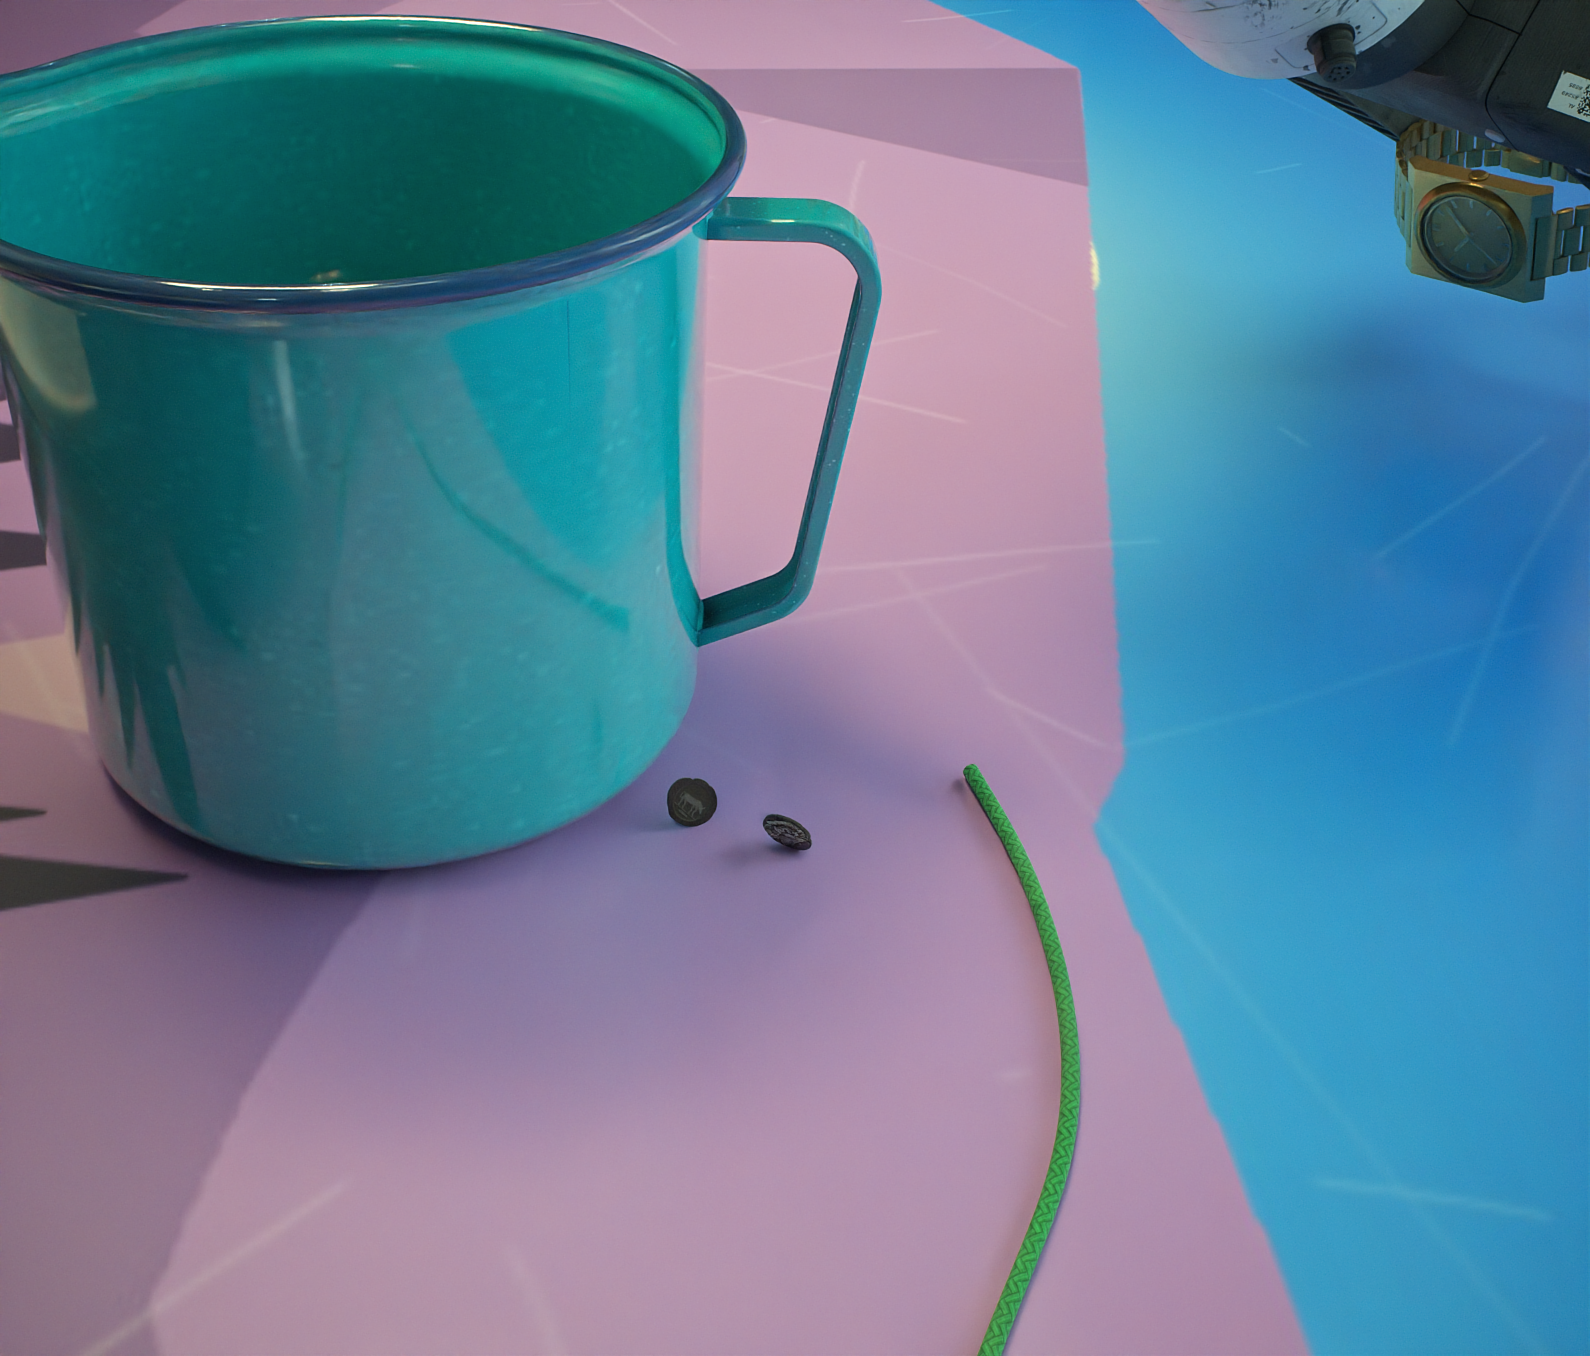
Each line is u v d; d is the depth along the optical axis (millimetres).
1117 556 545
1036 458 590
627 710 425
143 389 353
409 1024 389
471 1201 353
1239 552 549
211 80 451
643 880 426
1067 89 869
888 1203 357
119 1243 343
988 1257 348
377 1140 364
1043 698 488
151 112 445
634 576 408
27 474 400
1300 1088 384
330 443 355
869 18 943
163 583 379
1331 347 661
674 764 460
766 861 433
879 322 664
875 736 472
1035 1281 344
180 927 409
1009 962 410
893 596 524
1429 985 409
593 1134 367
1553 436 614
